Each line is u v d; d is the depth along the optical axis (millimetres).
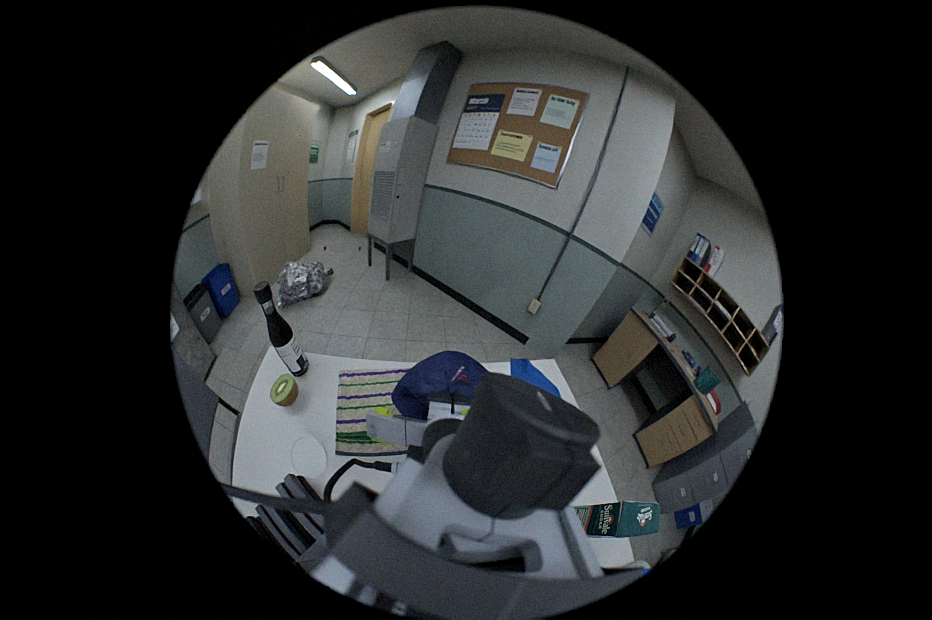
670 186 674
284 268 1031
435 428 127
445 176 1274
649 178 537
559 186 902
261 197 583
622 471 738
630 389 1474
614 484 660
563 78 399
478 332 1552
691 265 849
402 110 811
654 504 50
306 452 135
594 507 86
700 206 626
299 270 1074
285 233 1141
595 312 1535
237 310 691
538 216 1074
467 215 1351
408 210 1456
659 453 667
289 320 962
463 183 1231
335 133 1522
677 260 1074
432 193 1419
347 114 1334
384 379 275
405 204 1384
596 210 847
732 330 454
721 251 459
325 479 121
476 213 1303
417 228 1697
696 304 773
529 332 1509
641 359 1101
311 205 2040
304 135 678
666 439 664
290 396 161
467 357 291
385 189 1233
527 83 534
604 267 972
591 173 747
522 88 578
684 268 970
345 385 237
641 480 640
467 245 1479
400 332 1300
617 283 1329
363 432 197
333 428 185
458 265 1621
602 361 1508
